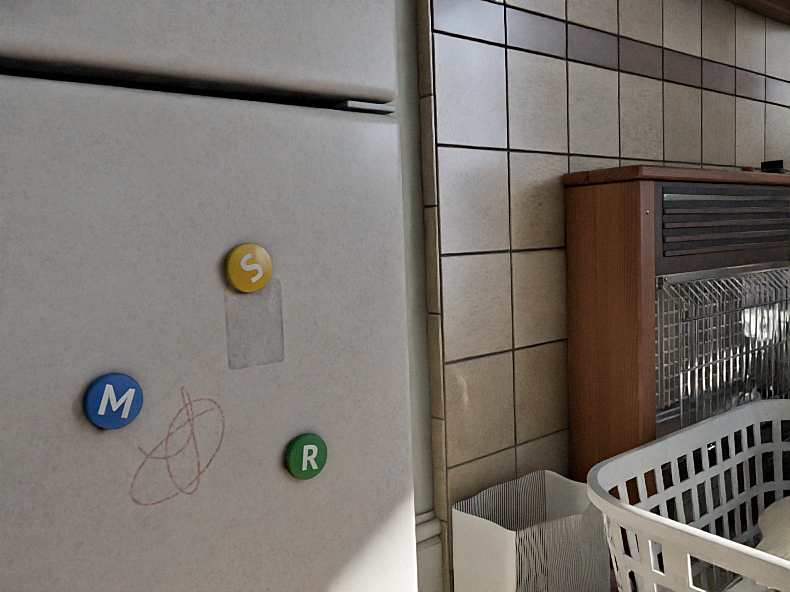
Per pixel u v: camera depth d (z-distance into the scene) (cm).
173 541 46.5
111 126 42.9
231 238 48.3
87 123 42.0
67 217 41.5
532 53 104.4
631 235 100.7
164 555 46.1
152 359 45.1
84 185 42.0
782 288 137.8
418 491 96.6
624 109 119.7
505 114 100.4
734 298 138.6
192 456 47.1
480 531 87.1
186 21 45.6
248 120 48.7
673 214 106.1
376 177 56.1
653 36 124.5
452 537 97.0
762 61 152.8
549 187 107.5
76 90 41.6
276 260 50.6
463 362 97.0
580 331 109.2
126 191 43.6
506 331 102.4
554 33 106.8
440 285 94.0
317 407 53.4
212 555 48.3
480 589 88.2
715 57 139.3
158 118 44.7
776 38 156.9
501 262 101.1
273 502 51.3
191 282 46.5
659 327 120.9
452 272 94.9
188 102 46.0
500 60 99.3
